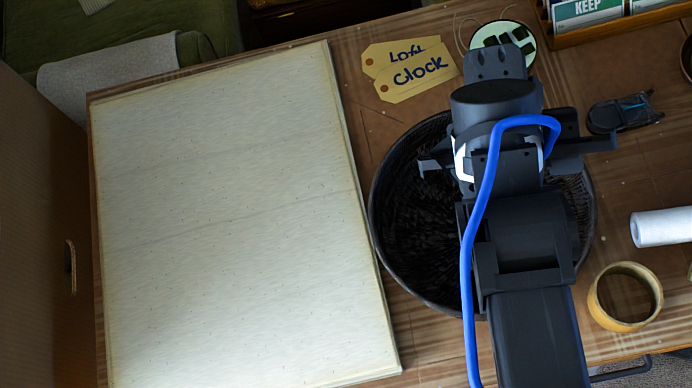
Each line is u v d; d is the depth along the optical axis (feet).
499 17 3.459
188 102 3.480
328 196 3.178
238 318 3.038
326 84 3.392
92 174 3.503
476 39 3.114
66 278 5.036
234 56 3.624
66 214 3.565
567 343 1.386
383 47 3.491
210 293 3.100
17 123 3.299
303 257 3.092
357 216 3.121
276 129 3.345
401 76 3.416
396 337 2.974
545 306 1.421
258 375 2.935
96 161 3.441
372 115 3.374
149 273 3.181
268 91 3.430
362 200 3.147
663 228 2.821
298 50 3.488
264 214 3.196
